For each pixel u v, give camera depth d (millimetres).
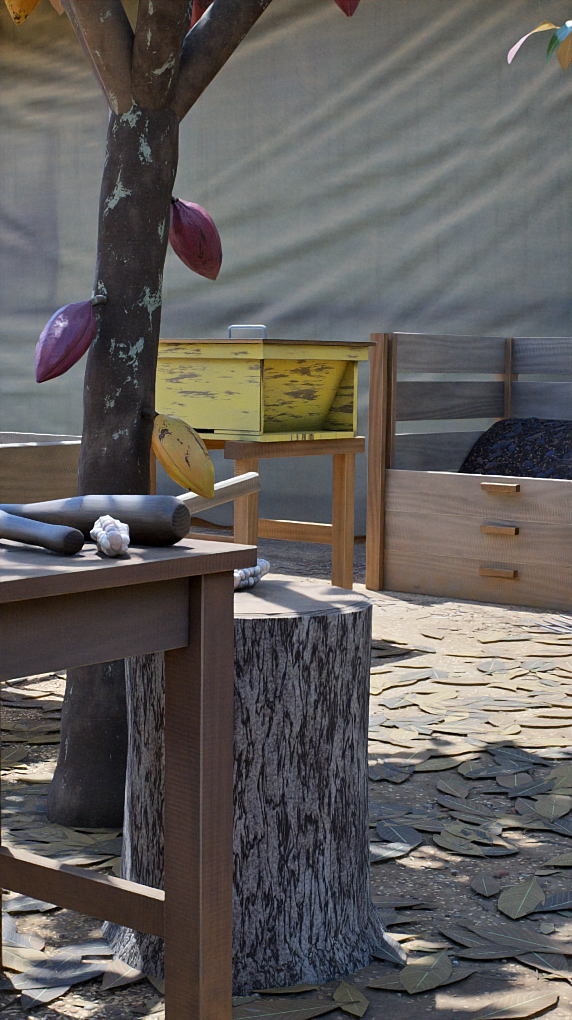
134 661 2221
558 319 6795
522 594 5657
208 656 1892
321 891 2213
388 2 7214
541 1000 2129
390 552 5990
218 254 3043
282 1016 2068
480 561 5754
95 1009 2095
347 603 2250
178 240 2998
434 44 7084
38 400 8768
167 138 2869
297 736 2180
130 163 2848
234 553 1896
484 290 6998
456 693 4105
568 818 3010
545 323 6831
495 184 6945
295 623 2158
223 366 4699
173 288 8100
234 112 7796
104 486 2858
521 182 6865
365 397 7433
